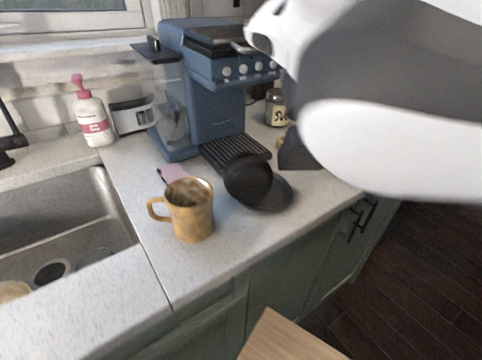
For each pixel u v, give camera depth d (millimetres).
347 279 1233
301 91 118
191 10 752
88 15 694
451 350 1152
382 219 1002
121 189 570
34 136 701
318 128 114
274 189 583
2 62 571
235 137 698
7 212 629
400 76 81
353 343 1157
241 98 665
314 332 1188
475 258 1532
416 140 87
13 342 336
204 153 643
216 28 490
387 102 86
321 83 103
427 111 80
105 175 698
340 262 990
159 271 417
